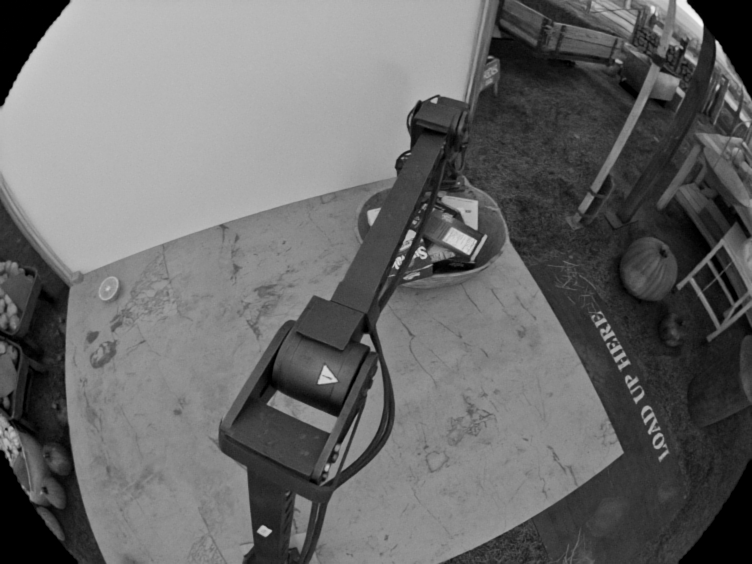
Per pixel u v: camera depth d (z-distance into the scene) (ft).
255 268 2.870
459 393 2.399
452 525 1.915
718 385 3.869
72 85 1.438
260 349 2.515
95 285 2.712
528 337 2.630
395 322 2.670
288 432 0.820
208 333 2.554
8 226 6.410
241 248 2.970
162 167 2.362
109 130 1.885
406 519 1.939
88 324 2.503
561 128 8.559
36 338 4.850
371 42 2.191
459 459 2.156
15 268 4.059
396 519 1.939
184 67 1.820
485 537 1.860
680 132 4.524
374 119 2.799
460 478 2.087
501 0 8.423
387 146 3.097
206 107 2.141
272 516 0.876
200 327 2.575
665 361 5.140
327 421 2.272
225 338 2.542
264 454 0.741
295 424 0.848
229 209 3.009
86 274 2.769
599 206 6.136
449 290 2.826
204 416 2.223
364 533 1.882
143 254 2.910
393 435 2.239
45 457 3.181
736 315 4.277
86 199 2.200
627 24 21.801
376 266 1.156
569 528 3.781
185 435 2.134
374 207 2.940
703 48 2.894
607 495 3.990
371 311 1.093
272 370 0.954
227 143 2.463
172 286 2.750
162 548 1.647
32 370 4.141
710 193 6.090
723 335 5.403
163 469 1.979
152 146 2.177
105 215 2.420
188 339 2.516
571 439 2.202
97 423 2.069
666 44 3.041
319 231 3.085
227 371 2.411
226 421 0.790
